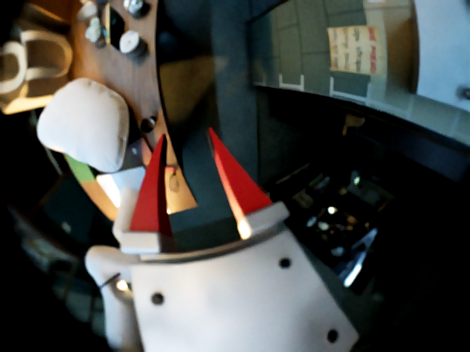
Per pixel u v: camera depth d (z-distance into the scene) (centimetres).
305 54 67.4
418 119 17.8
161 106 38.3
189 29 87.0
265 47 99.5
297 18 60.2
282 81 94.2
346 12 32.2
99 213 71.6
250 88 135.7
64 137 8.7
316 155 256.3
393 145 43.5
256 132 157.3
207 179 145.4
